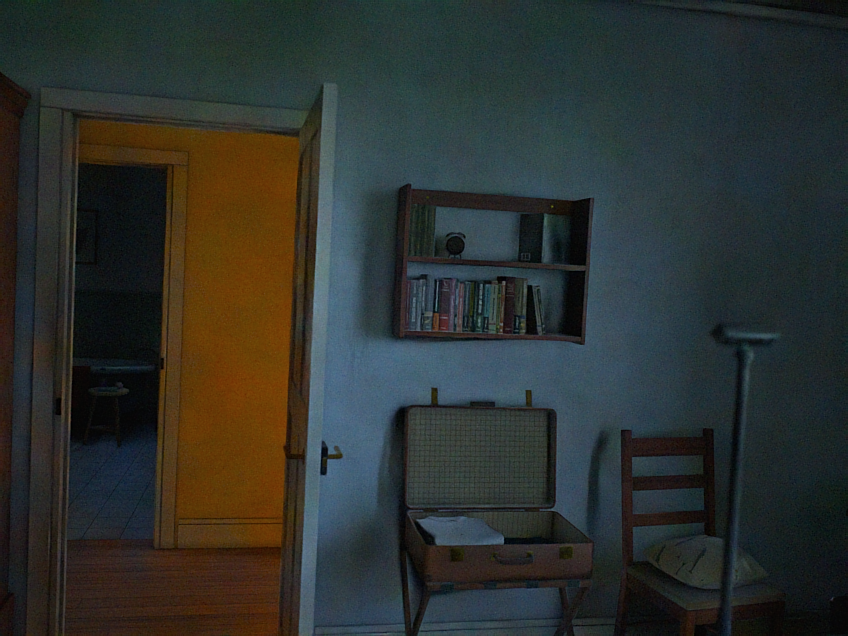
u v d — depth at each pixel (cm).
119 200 773.9
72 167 289.2
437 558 265.8
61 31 281.8
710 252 335.4
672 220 331.2
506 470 317.0
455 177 312.4
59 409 287.5
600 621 335.0
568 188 321.6
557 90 318.2
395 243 309.4
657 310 332.4
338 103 301.9
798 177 341.2
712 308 337.2
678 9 325.9
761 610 289.5
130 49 286.5
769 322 342.8
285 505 297.6
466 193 312.3
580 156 321.7
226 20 292.2
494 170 315.2
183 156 424.1
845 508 355.9
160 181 780.1
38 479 288.1
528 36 314.5
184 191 425.3
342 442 310.3
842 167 344.9
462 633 323.0
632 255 328.7
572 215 321.3
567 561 274.9
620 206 326.4
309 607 227.2
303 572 226.2
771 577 350.8
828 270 346.8
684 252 333.1
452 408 310.2
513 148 316.2
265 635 338.4
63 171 284.3
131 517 485.3
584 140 321.6
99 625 339.6
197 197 428.3
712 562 290.1
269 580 398.4
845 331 350.3
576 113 320.3
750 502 346.5
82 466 598.7
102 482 558.4
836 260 347.2
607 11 320.1
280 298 440.1
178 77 290.3
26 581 291.0
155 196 780.1
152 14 287.2
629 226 327.7
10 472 285.1
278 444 444.9
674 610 285.6
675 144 329.3
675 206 331.1
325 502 310.5
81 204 767.5
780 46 335.7
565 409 327.3
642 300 330.8
